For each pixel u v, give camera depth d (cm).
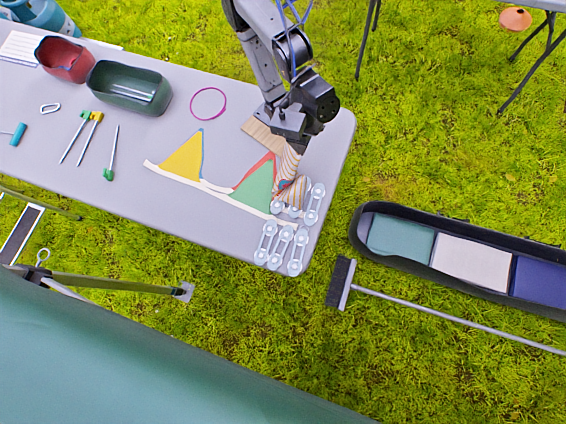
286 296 162.7
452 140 179.7
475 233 160.7
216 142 106.4
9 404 40.2
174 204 101.3
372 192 174.6
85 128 112.1
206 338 159.8
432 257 160.0
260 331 158.9
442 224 163.7
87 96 116.0
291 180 90.0
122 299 166.6
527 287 150.4
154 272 171.4
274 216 97.4
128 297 167.2
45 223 183.2
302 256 92.5
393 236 161.9
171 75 115.7
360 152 180.0
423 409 143.6
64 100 116.3
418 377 146.9
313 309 159.1
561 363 143.6
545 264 152.5
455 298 154.7
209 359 49.4
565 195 166.1
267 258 93.8
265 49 80.2
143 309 166.4
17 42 126.1
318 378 149.3
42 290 52.5
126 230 179.5
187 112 110.7
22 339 42.0
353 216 158.8
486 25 198.5
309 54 61.8
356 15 207.0
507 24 194.6
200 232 98.0
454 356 149.1
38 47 113.6
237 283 166.5
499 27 198.5
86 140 110.7
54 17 198.0
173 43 212.7
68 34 209.3
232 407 39.6
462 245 157.9
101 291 169.4
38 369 40.7
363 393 147.7
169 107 111.9
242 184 101.3
